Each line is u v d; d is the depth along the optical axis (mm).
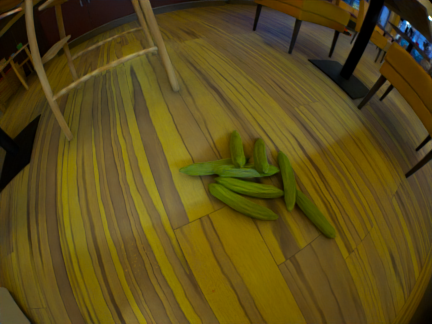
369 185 473
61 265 346
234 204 415
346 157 520
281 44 927
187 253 393
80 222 410
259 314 326
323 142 543
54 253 358
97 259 370
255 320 319
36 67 249
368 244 384
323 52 970
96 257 372
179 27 1057
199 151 514
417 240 354
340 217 427
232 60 762
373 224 411
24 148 526
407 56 230
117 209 434
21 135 572
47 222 398
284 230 417
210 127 554
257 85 665
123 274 360
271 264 381
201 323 317
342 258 375
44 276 316
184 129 550
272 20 1301
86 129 563
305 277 361
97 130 558
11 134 610
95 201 440
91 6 855
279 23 1260
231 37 929
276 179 479
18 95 906
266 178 480
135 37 1007
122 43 968
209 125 558
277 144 531
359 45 533
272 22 1248
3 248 309
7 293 195
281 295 345
